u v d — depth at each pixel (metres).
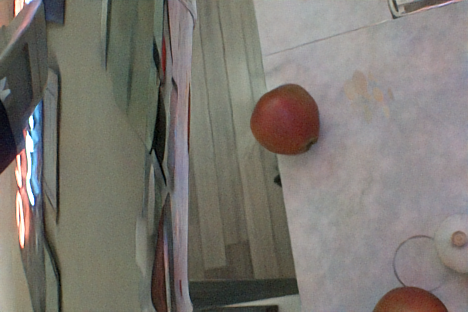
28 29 0.097
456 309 0.393
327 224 0.443
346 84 0.471
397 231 0.423
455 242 0.339
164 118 0.122
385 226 0.427
